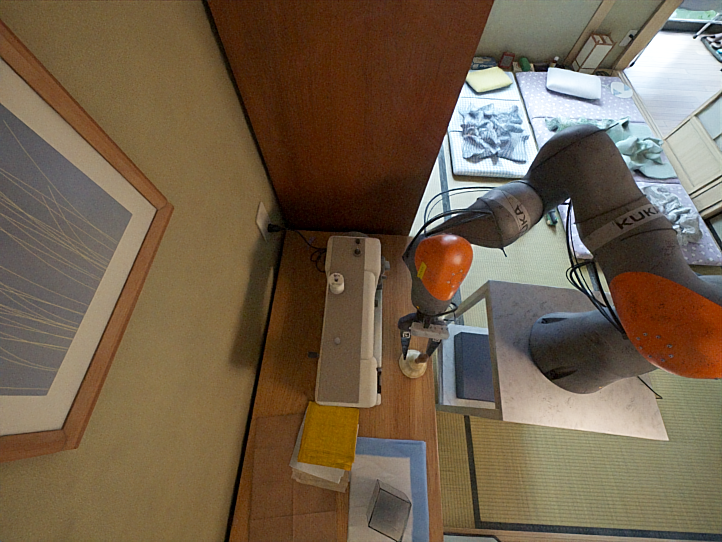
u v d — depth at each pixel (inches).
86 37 11.04
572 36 100.37
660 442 54.91
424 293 25.92
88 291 11.36
